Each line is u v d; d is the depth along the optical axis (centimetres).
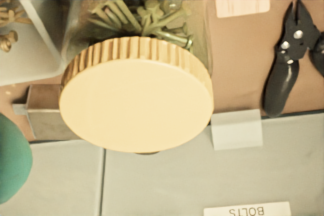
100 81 21.2
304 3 33.9
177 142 25.3
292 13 33.8
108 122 23.7
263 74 40.0
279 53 36.6
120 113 23.1
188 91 21.8
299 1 33.4
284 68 37.7
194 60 21.8
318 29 35.9
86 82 21.2
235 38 36.6
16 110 41.0
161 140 25.1
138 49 20.5
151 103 22.5
